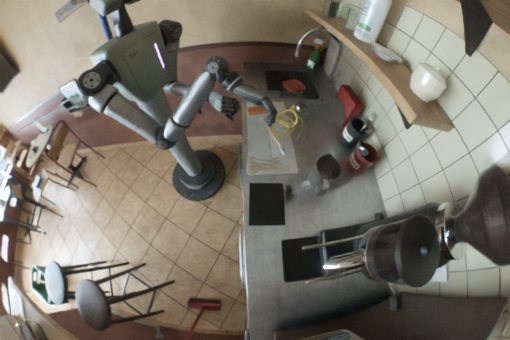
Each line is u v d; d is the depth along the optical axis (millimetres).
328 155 523
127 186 1453
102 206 1315
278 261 455
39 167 1442
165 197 1428
